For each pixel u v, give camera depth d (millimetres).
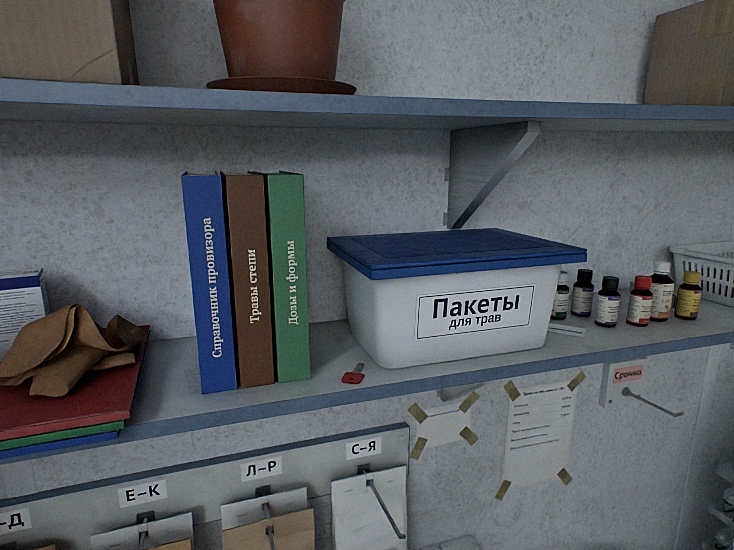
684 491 1069
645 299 672
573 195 798
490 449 870
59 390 444
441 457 838
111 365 493
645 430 987
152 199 599
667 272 696
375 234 677
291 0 436
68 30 362
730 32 646
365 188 682
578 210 808
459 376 540
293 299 498
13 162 547
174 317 641
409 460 818
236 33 452
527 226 784
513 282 559
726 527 1150
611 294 671
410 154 692
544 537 966
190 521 667
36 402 432
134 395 457
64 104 368
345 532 743
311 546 673
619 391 915
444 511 869
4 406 426
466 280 538
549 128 686
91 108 396
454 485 862
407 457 796
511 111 483
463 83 692
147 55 563
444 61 676
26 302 515
